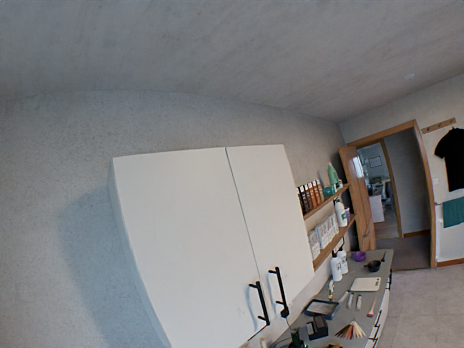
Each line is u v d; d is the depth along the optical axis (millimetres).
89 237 512
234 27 529
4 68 254
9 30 172
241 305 476
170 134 785
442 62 676
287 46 675
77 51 397
